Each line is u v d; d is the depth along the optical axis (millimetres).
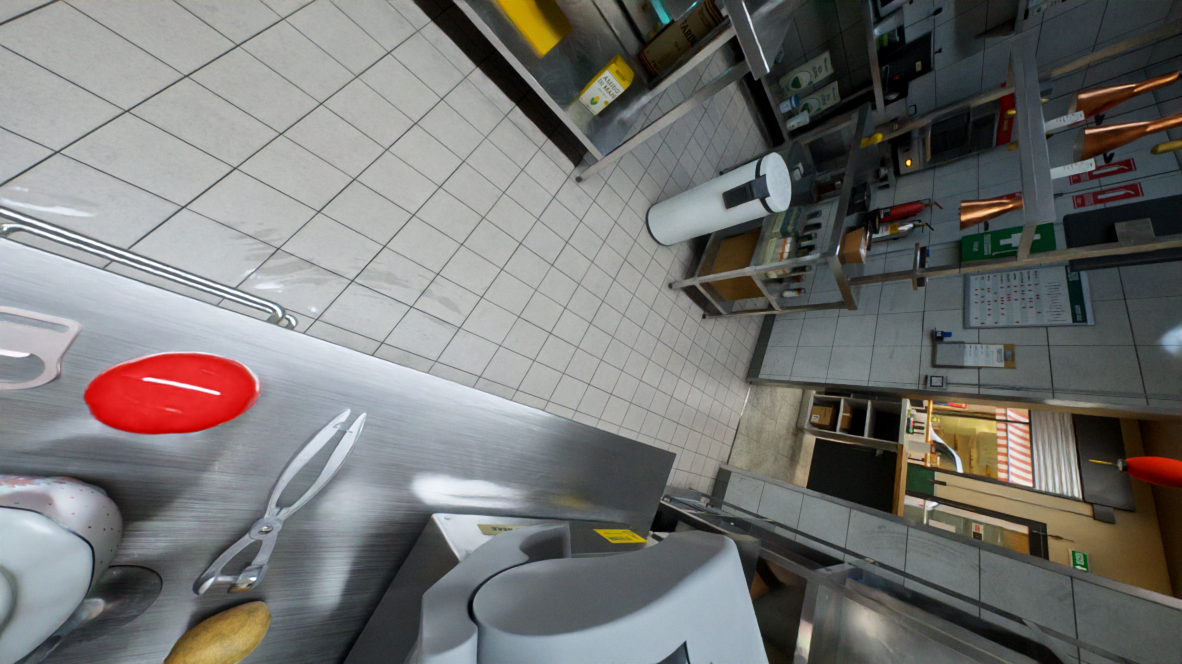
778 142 3350
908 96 2568
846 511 1981
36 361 179
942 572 1615
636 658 65
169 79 762
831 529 1979
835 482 3708
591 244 1658
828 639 933
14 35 636
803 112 2817
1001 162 2566
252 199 856
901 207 2758
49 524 133
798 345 2804
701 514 1309
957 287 2274
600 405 1726
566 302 1559
